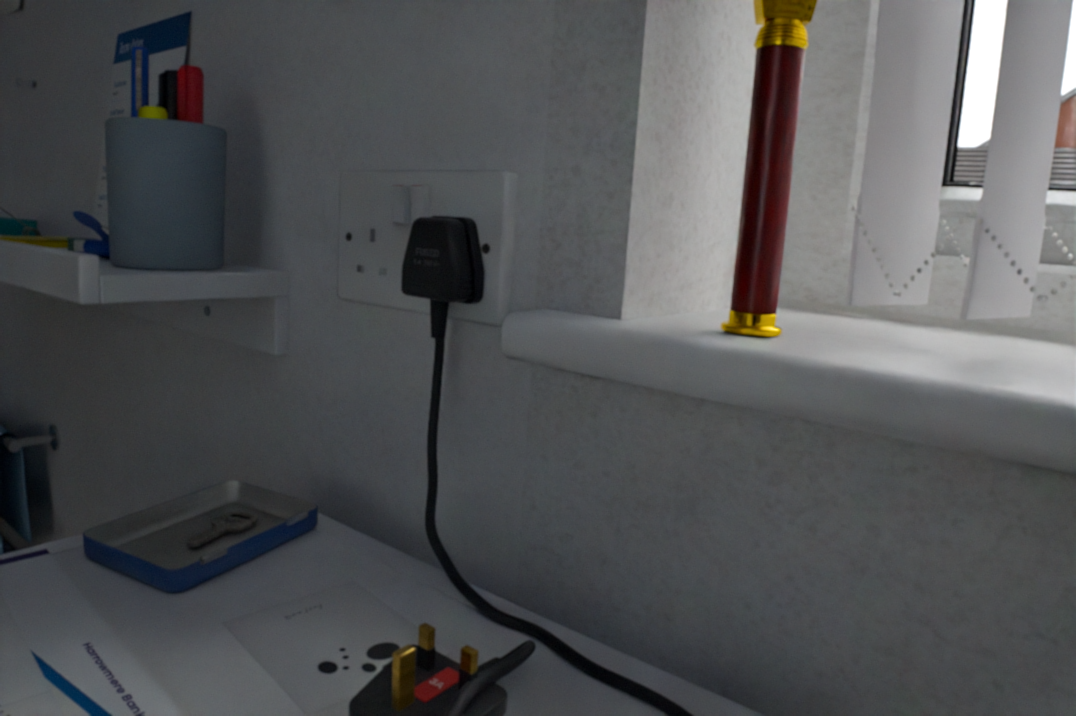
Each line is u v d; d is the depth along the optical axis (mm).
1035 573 262
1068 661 258
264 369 564
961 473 275
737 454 332
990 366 290
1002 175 320
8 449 829
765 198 322
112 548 366
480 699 260
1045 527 259
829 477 307
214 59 567
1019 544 265
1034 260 365
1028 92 324
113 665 280
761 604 332
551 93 374
